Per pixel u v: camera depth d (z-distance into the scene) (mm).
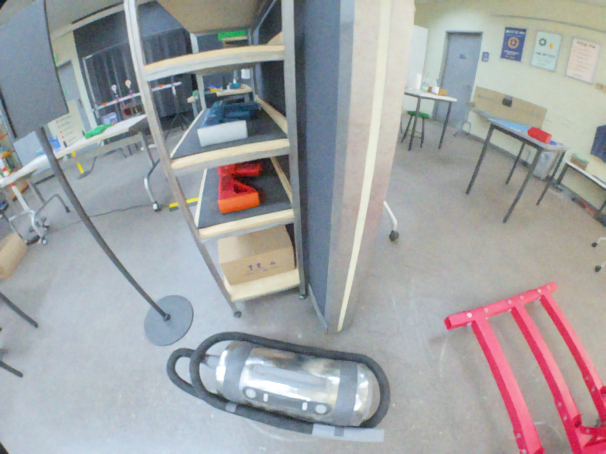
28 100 210
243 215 652
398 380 685
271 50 369
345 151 351
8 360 392
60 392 441
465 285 1008
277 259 867
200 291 995
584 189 1730
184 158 464
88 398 481
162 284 1008
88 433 370
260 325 876
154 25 2316
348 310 742
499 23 2022
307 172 604
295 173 584
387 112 323
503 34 2061
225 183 719
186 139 577
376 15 217
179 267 1107
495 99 2646
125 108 2492
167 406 563
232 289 858
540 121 2054
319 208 570
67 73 2033
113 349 687
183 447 458
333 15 257
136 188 1873
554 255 1119
